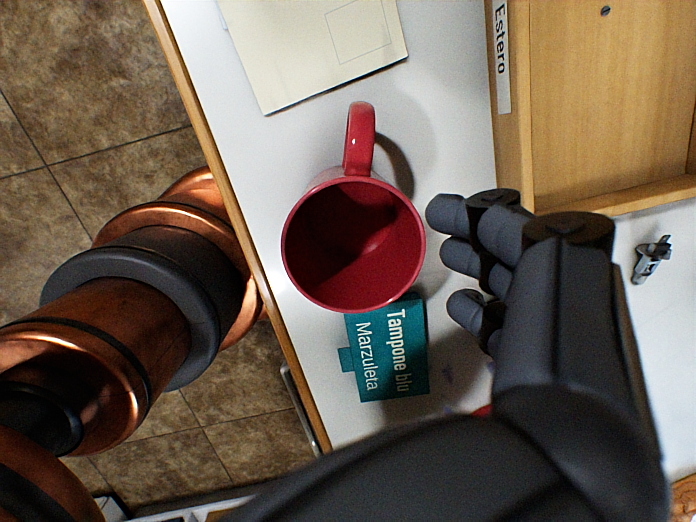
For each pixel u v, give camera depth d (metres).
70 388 0.393
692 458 0.380
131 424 0.441
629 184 0.254
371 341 0.298
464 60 0.229
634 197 0.234
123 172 1.118
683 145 0.244
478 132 0.247
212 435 1.590
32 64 1.000
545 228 0.055
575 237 0.050
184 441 1.603
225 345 0.799
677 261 0.288
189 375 0.614
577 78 0.227
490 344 0.087
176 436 1.590
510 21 0.193
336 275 0.241
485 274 0.088
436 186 0.262
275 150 0.251
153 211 0.672
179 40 0.224
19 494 0.218
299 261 0.212
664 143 0.243
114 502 1.710
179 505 1.731
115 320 0.448
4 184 1.132
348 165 0.176
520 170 0.220
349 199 0.261
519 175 0.223
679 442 0.371
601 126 0.239
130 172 1.118
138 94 1.029
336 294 0.211
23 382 0.376
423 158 0.253
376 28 0.218
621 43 0.220
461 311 0.098
